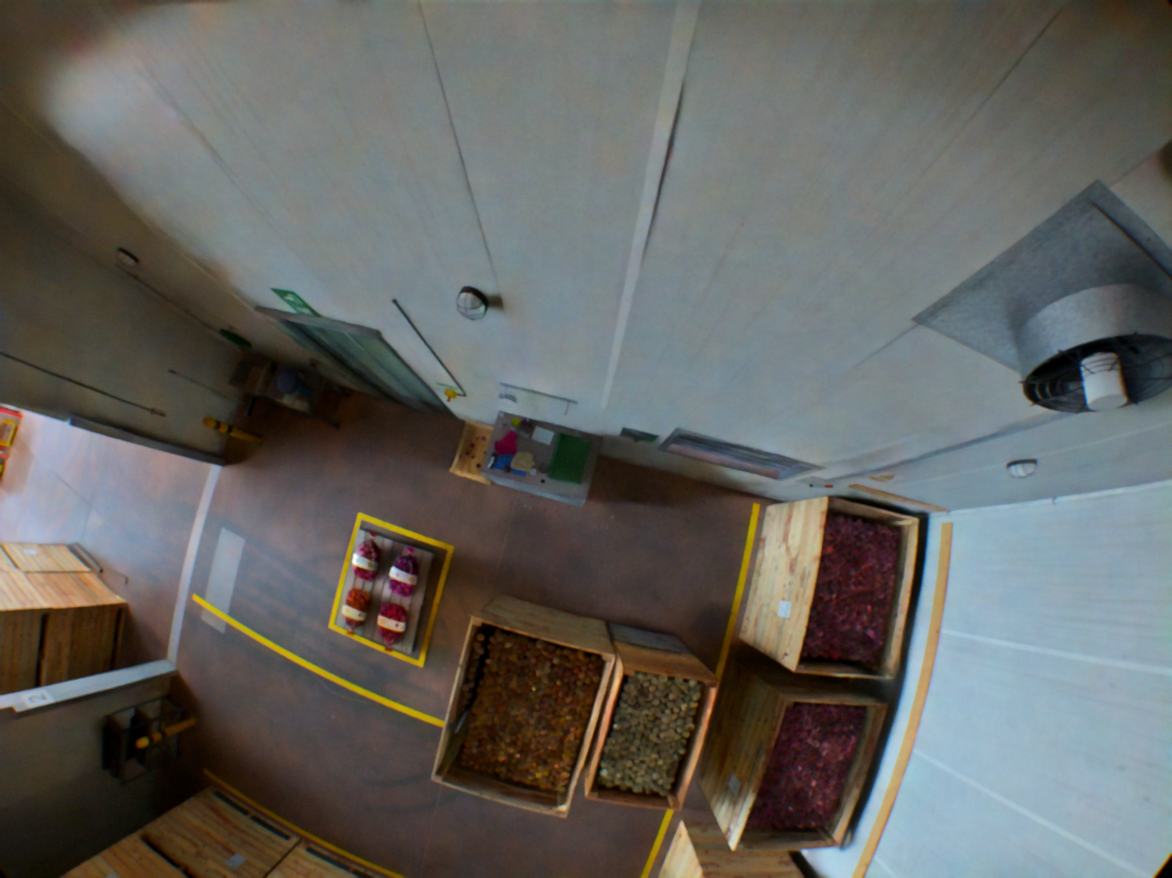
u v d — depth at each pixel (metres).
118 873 1.359
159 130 0.841
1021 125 0.401
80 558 3.895
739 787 2.766
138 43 0.505
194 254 1.808
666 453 3.638
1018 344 0.852
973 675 2.076
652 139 0.789
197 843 2.255
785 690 2.975
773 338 1.438
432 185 1.090
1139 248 0.406
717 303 1.345
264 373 4.110
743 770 2.841
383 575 4.006
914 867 1.626
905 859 1.741
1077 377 0.827
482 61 0.665
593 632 3.441
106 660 3.324
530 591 4.141
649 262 1.240
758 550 4.269
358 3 0.525
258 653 3.800
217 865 2.146
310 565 4.130
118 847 1.593
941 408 1.451
